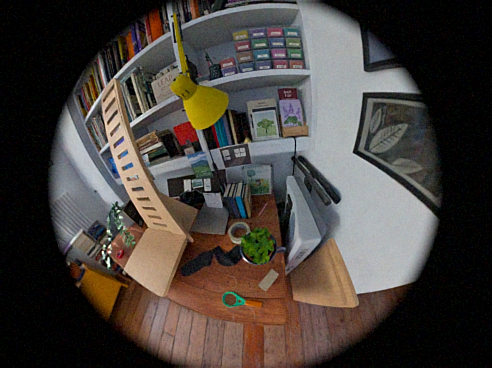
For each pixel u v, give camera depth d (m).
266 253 0.319
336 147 0.314
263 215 0.594
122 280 0.686
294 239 0.328
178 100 0.372
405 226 0.084
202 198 0.812
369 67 0.081
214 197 0.651
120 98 0.194
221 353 0.271
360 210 0.226
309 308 0.501
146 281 0.262
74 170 0.482
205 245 0.486
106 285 0.399
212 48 0.336
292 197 0.451
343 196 0.307
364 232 0.201
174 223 0.430
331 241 0.349
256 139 0.503
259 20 0.181
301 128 0.440
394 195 0.118
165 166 0.565
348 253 0.254
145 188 0.356
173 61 0.348
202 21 0.152
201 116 0.275
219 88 0.385
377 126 0.131
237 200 0.512
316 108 0.361
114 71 0.193
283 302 0.242
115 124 0.235
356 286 0.173
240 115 0.448
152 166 0.564
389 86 0.070
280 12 0.131
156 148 0.533
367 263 0.164
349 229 0.269
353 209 0.256
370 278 0.136
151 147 0.527
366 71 0.096
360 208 0.226
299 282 0.566
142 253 0.372
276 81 0.385
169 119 0.582
